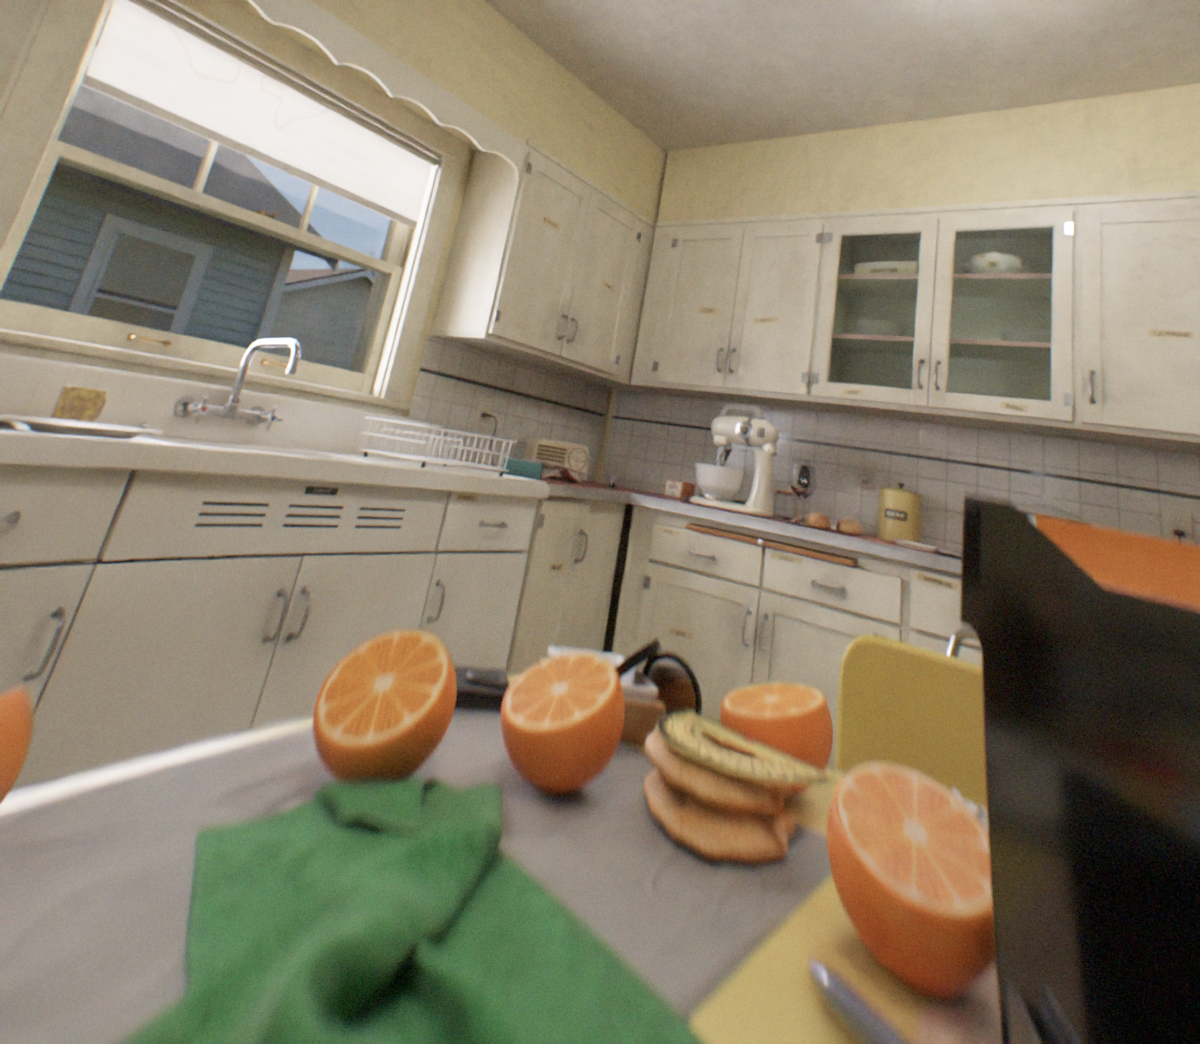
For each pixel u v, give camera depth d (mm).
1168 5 2364
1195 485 2608
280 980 348
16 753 431
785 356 3177
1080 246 2728
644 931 460
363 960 361
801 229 3314
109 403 2039
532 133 3068
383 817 509
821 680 2451
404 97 2541
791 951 471
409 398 2900
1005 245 3143
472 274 2963
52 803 519
